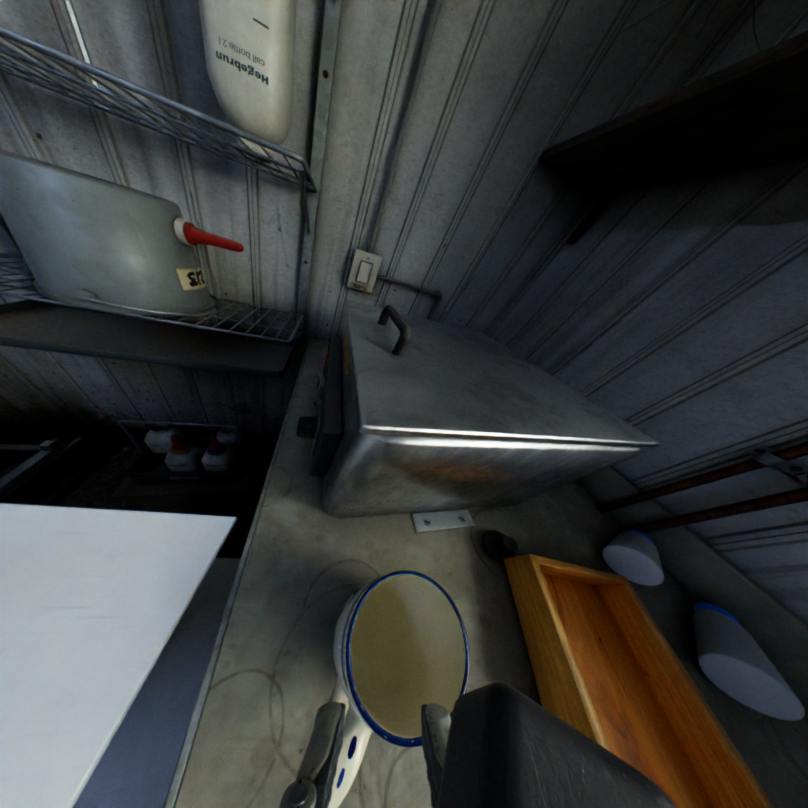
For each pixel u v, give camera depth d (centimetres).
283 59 30.9
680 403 40.6
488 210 59.9
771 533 30.8
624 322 50.3
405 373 23.2
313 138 44.7
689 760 19.8
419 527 31.8
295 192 51.9
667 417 41.8
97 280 38.5
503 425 19.6
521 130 49.6
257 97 32.4
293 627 20.7
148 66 37.7
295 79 40.7
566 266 65.3
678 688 22.0
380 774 16.0
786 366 32.1
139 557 23.3
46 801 13.5
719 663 25.0
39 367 75.0
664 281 45.2
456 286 74.6
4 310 50.8
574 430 22.8
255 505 100.2
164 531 25.6
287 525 27.6
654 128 35.9
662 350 44.0
